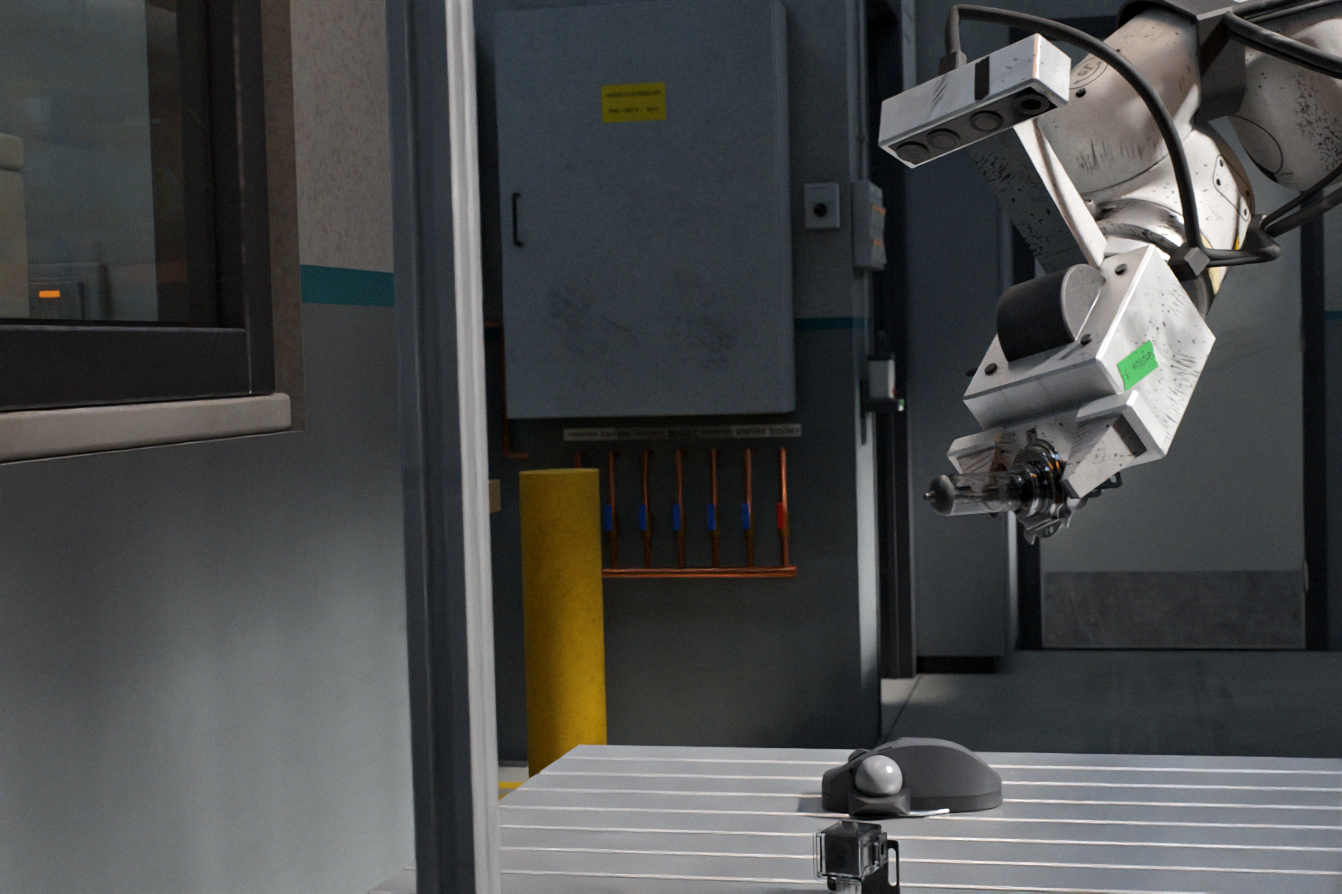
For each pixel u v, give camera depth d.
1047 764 1.627
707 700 5.254
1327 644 6.835
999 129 0.905
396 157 0.579
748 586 5.214
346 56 1.709
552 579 2.684
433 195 0.578
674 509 5.132
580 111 5.008
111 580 1.291
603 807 1.517
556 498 2.678
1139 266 0.912
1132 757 1.645
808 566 5.180
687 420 5.222
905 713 5.905
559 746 2.696
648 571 5.189
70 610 1.240
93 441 1.293
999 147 0.916
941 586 6.568
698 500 5.228
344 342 1.694
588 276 5.028
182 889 1.383
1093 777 1.574
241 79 1.524
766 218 4.929
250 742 1.496
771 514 5.191
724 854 1.369
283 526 1.562
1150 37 0.963
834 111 5.100
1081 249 0.928
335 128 1.682
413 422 0.583
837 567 5.164
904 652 6.515
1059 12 6.899
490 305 5.313
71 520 1.243
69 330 1.265
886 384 5.236
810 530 5.173
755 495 5.197
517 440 5.318
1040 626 7.030
